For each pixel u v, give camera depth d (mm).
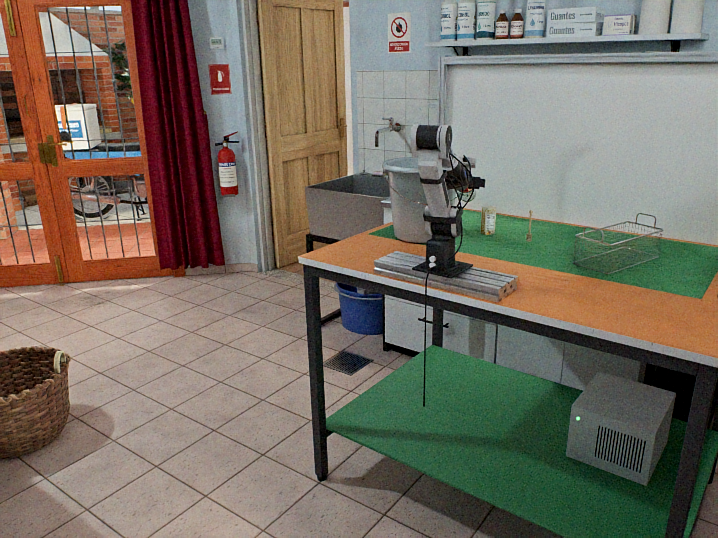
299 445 2470
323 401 2155
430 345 3009
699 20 2315
